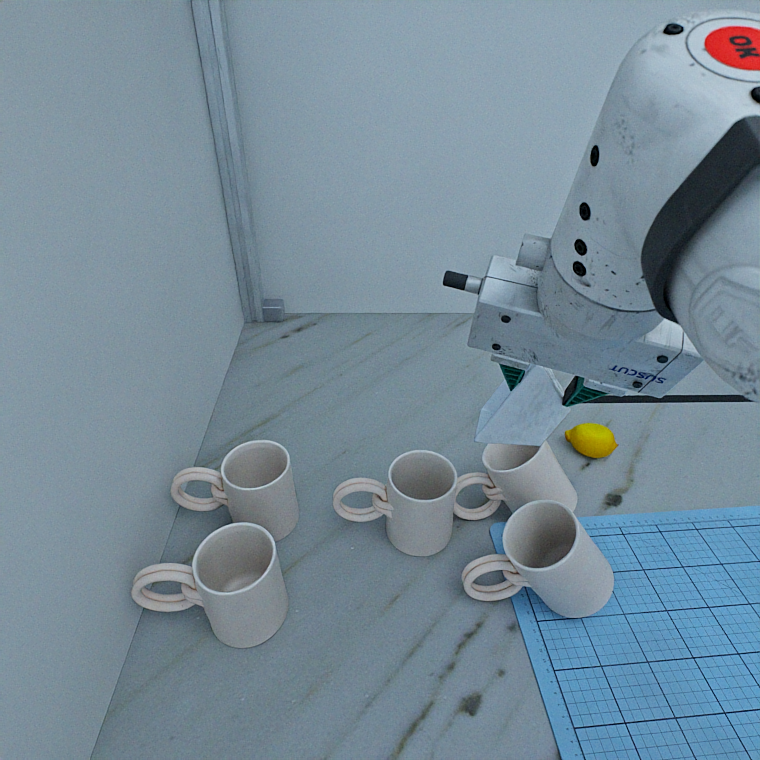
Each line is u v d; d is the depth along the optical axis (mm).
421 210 936
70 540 403
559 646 513
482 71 801
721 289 157
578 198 223
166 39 613
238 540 523
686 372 298
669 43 173
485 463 602
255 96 811
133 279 519
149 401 557
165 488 602
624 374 321
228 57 764
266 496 558
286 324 1024
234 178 859
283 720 458
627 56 184
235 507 574
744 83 160
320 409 811
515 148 874
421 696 476
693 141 164
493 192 920
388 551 602
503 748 444
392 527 592
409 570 582
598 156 201
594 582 495
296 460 719
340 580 570
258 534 512
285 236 957
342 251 980
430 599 554
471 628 529
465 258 999
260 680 484
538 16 759
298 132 846
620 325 256
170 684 480
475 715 464
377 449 740
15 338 340
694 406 837
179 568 483
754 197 148
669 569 587
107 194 466
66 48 401
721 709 469
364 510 608
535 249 273
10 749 333
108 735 445
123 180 498
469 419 799
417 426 783
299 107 823
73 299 409
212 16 713
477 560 527
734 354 161
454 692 479
